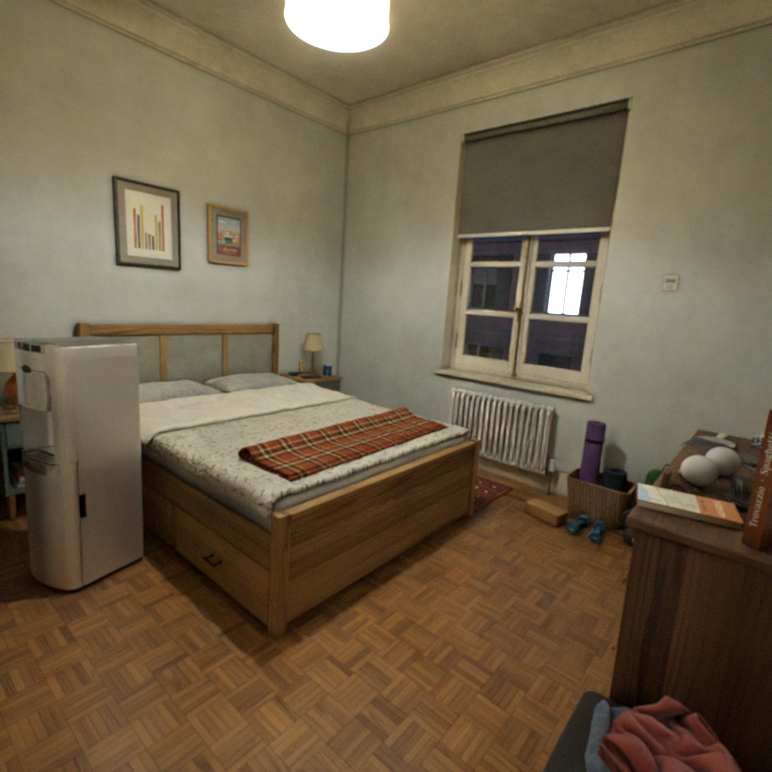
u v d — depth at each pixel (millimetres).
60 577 1953
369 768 1320
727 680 929
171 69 3105
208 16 2914
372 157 4169
